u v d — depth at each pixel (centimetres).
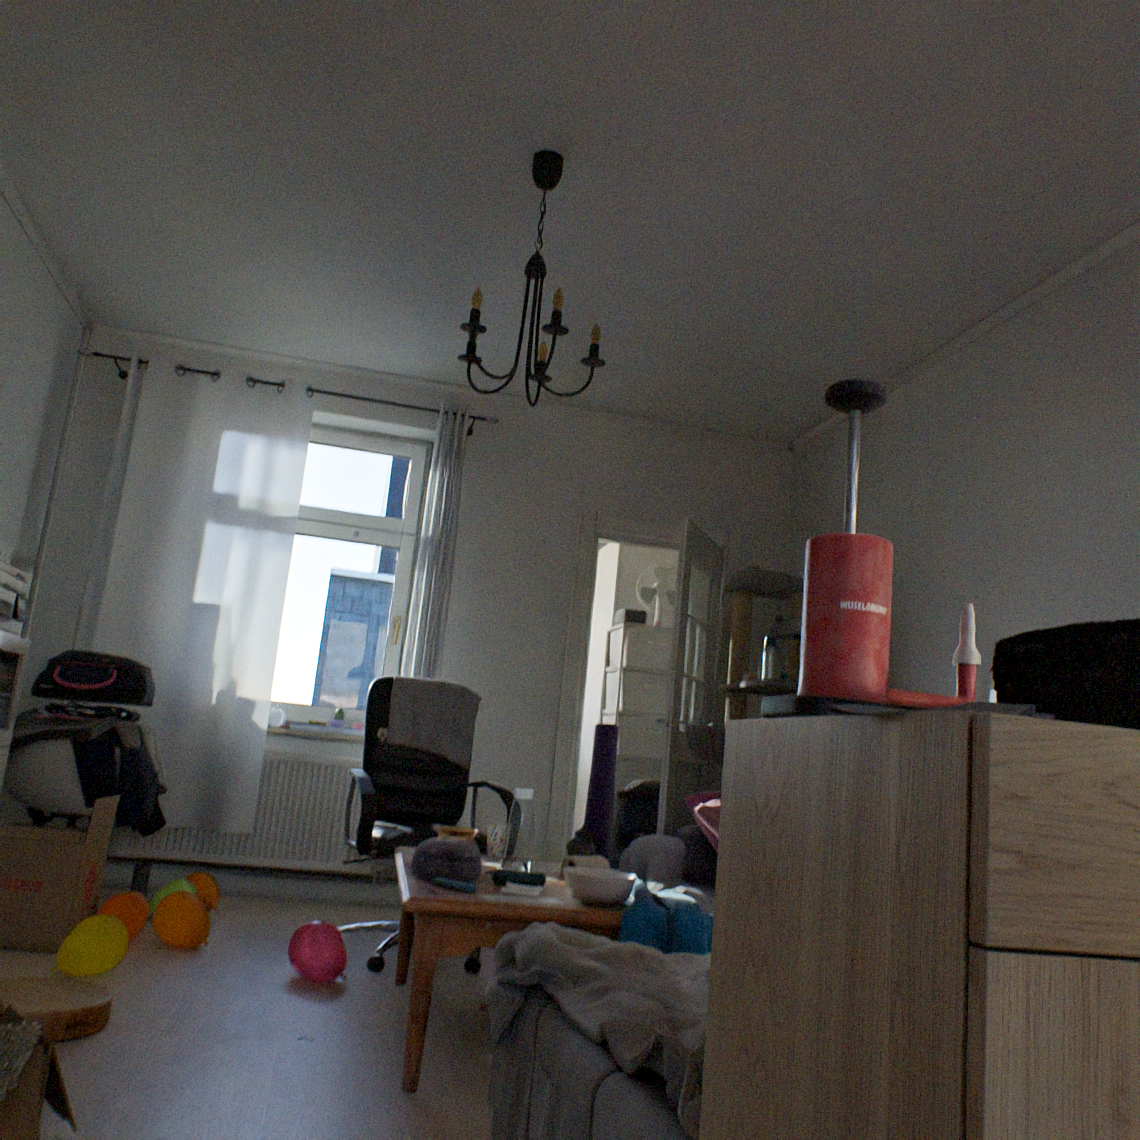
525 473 574.6
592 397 568.1
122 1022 275.0
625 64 296.0
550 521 573.1
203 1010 294.5
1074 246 367.7
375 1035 287.1
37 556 506.0
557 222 386.8
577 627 564.9
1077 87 286.9
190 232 423.7
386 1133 216.0
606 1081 132.3
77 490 519.7
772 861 86.3
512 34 288.3
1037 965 58.5
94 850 364.3
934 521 452.4
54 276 471.7
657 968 193.5
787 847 83.9
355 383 561.6
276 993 322.0
